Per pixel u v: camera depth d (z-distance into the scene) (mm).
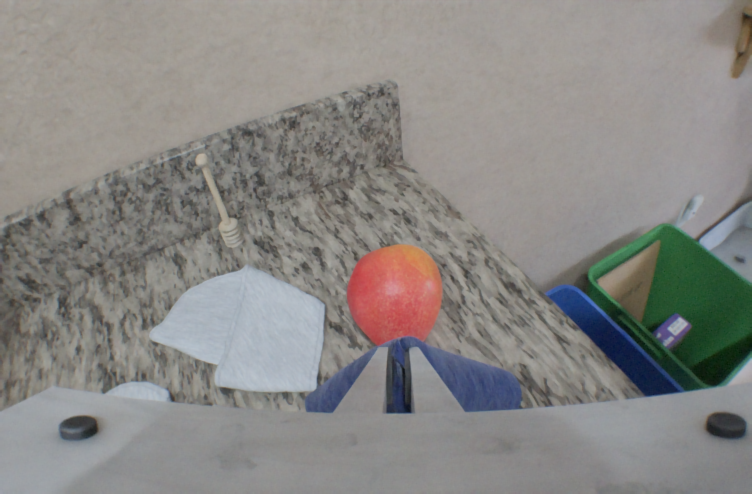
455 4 467
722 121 978
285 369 328
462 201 672
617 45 624
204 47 381
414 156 576
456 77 530
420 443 58
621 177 866
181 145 423
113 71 354
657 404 62
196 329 363
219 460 53
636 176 898
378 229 451
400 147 529
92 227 407
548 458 51
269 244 450
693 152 985
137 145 405
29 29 297
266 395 321
